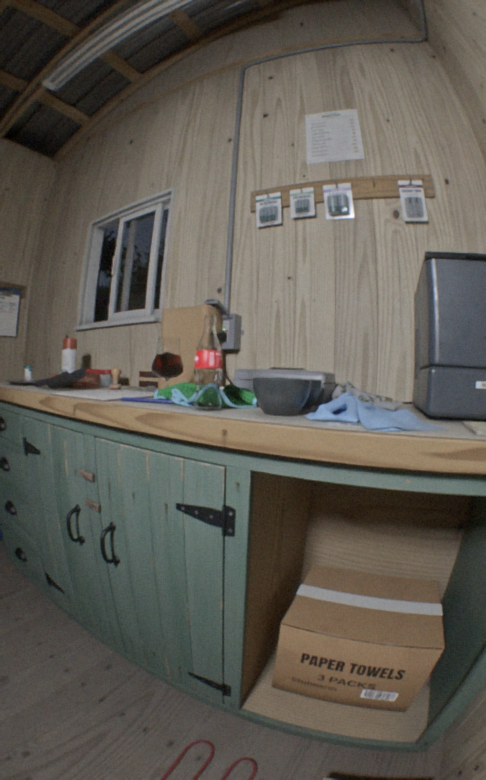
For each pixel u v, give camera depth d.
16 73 0.876
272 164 1.016
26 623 0.777
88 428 0.675
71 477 0.721
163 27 0.992
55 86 0.949
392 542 0.856
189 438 0.507
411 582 0.711
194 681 0.583
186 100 1.203
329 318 0.955
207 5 0.888
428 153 0.761
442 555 0.780
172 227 1.223
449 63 0.565
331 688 0.544
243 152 1.068
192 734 0.488
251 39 1.022
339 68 0.852
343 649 0.538
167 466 0.569
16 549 0.963
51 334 1.647
